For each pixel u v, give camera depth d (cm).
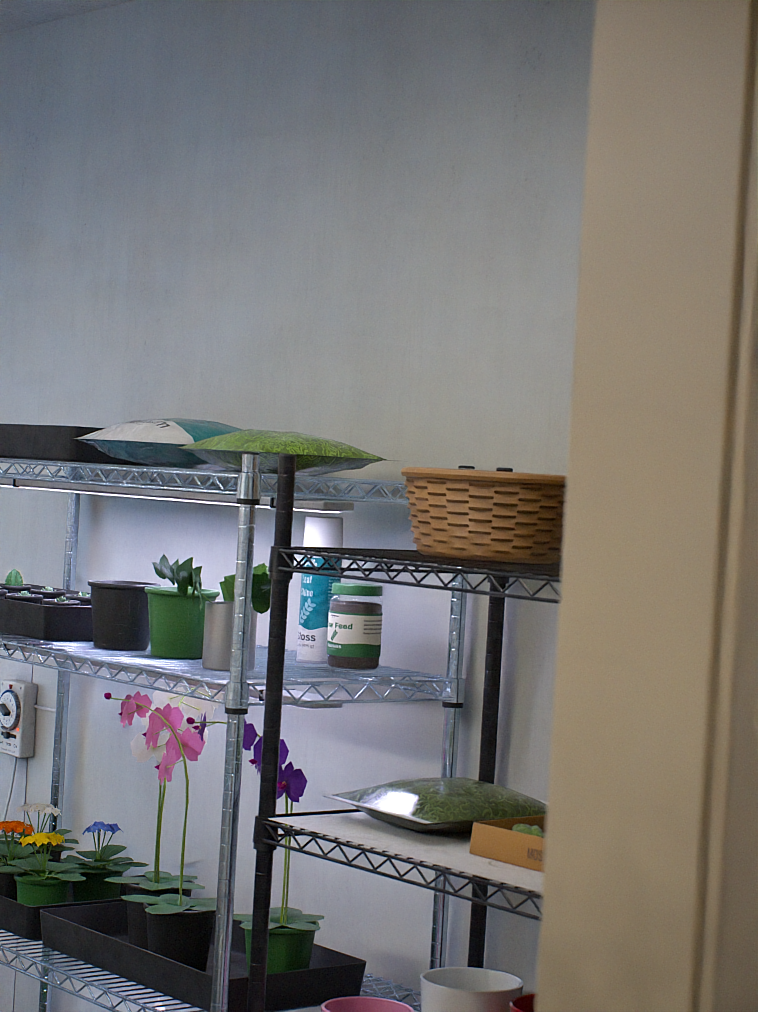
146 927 356.7
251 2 391.4
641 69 133.4
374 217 361.6
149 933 341.4
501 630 329.6
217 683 312.9
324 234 372.0
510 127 336.2
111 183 426.1
